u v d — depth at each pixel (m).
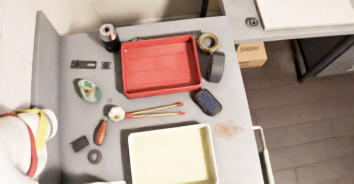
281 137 1.712
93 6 1.588
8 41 0.574
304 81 1.840
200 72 0.869
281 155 1.675
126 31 0.912
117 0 1.618
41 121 0.536
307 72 1.696
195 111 0.828
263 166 0.861
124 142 0.794
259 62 1.800
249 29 1.040
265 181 0.843
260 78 1.839
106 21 1.811
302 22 1.034
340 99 1.804
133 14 1.785
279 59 1.890
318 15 1.048
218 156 0.787
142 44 0.866
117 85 0.850
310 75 1.692
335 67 1.647
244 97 0.846
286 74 1.854
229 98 0.844
